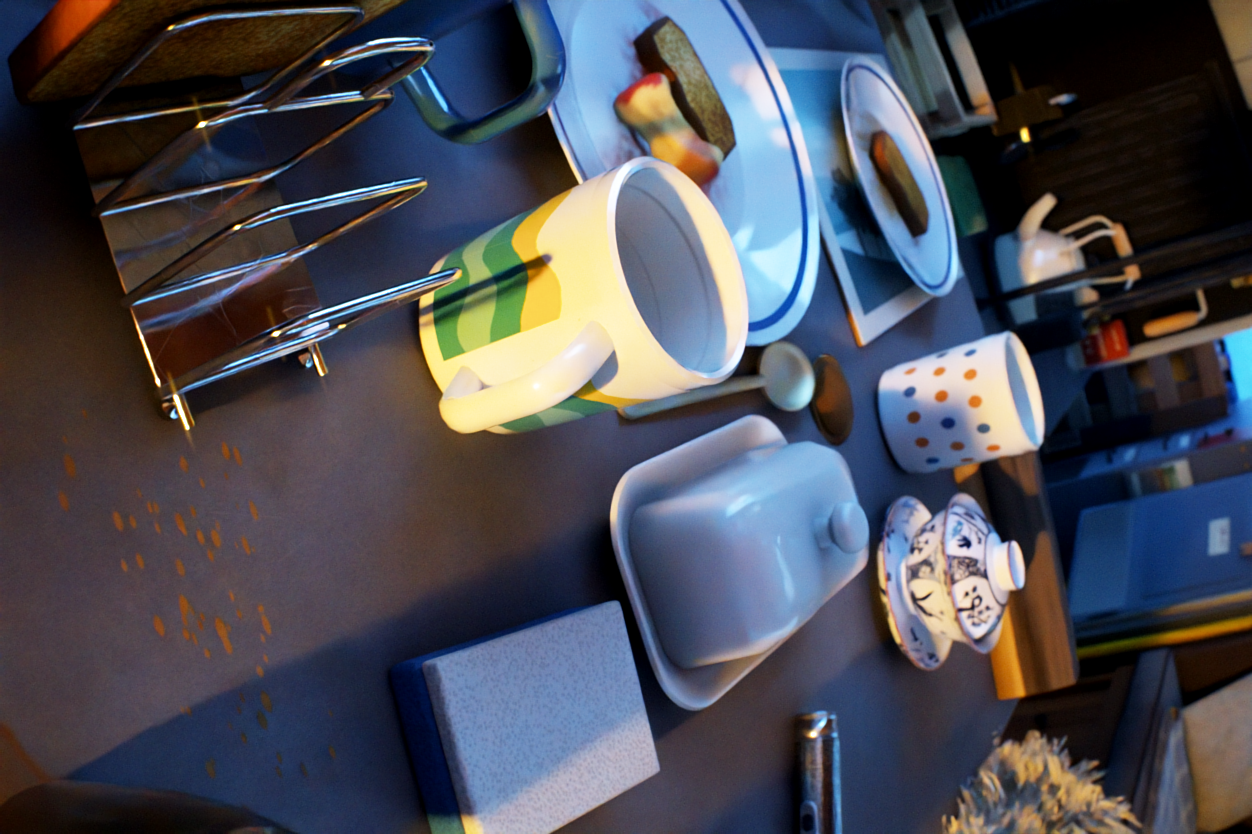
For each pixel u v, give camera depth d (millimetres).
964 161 1377
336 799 314
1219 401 3355
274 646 311
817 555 472
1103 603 2813
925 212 846
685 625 449
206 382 298
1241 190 1466
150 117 298
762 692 526
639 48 561
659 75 517
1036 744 777
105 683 262
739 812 486
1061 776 765
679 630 450
